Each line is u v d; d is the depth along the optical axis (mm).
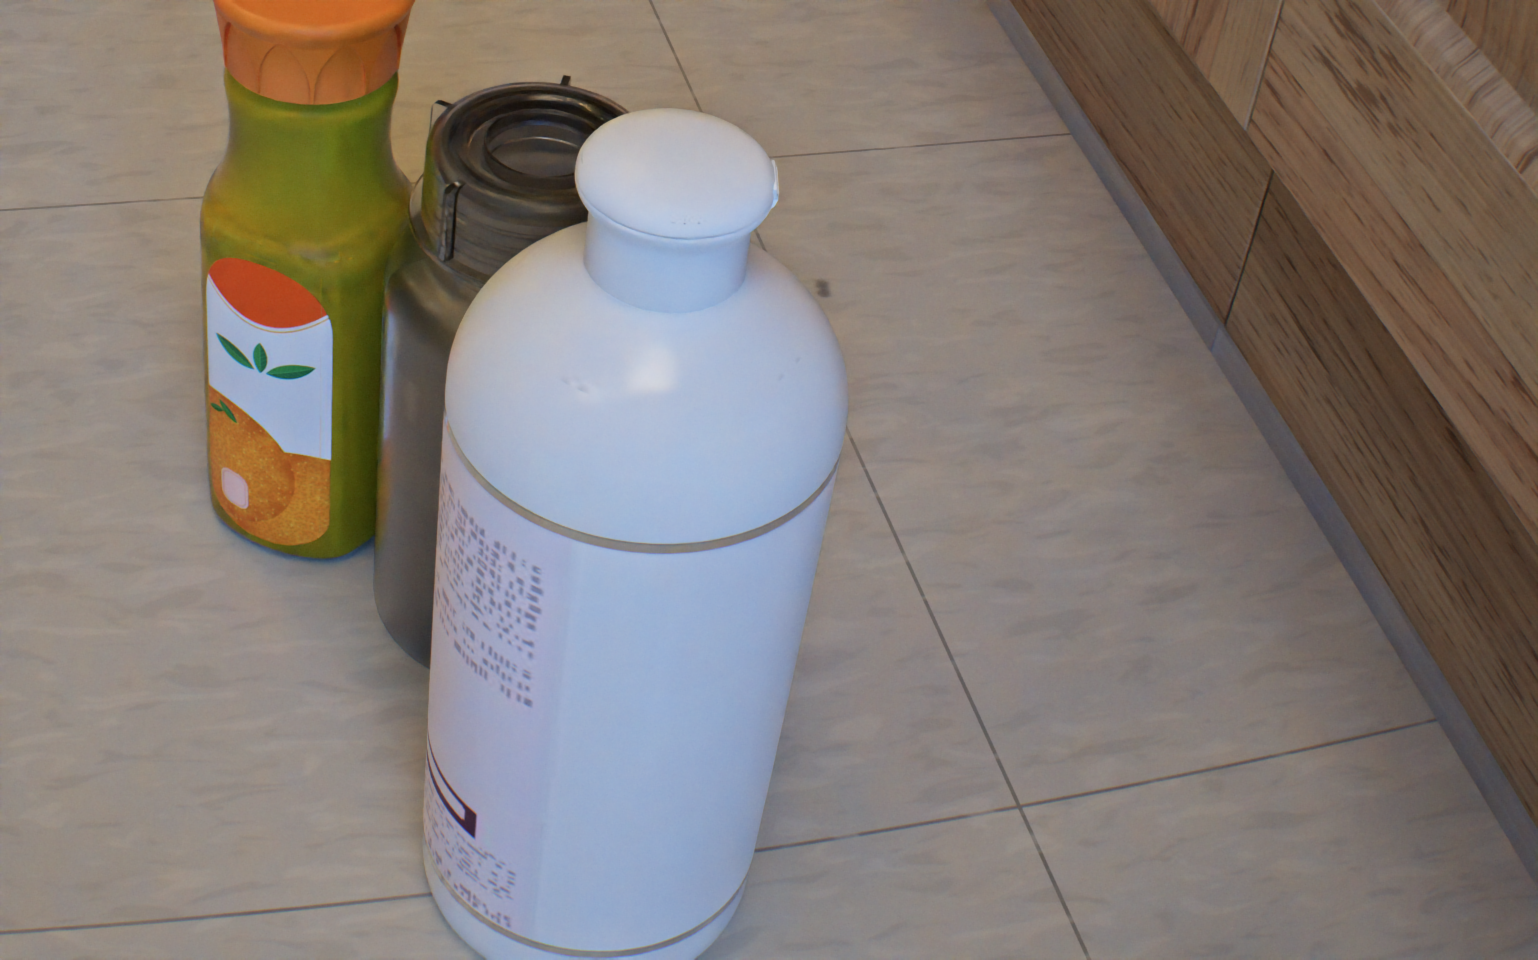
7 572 668
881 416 766
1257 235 775
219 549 687
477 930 564
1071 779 642
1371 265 588
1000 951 590
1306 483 745
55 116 856
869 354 791
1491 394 536
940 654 680
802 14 963
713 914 566
